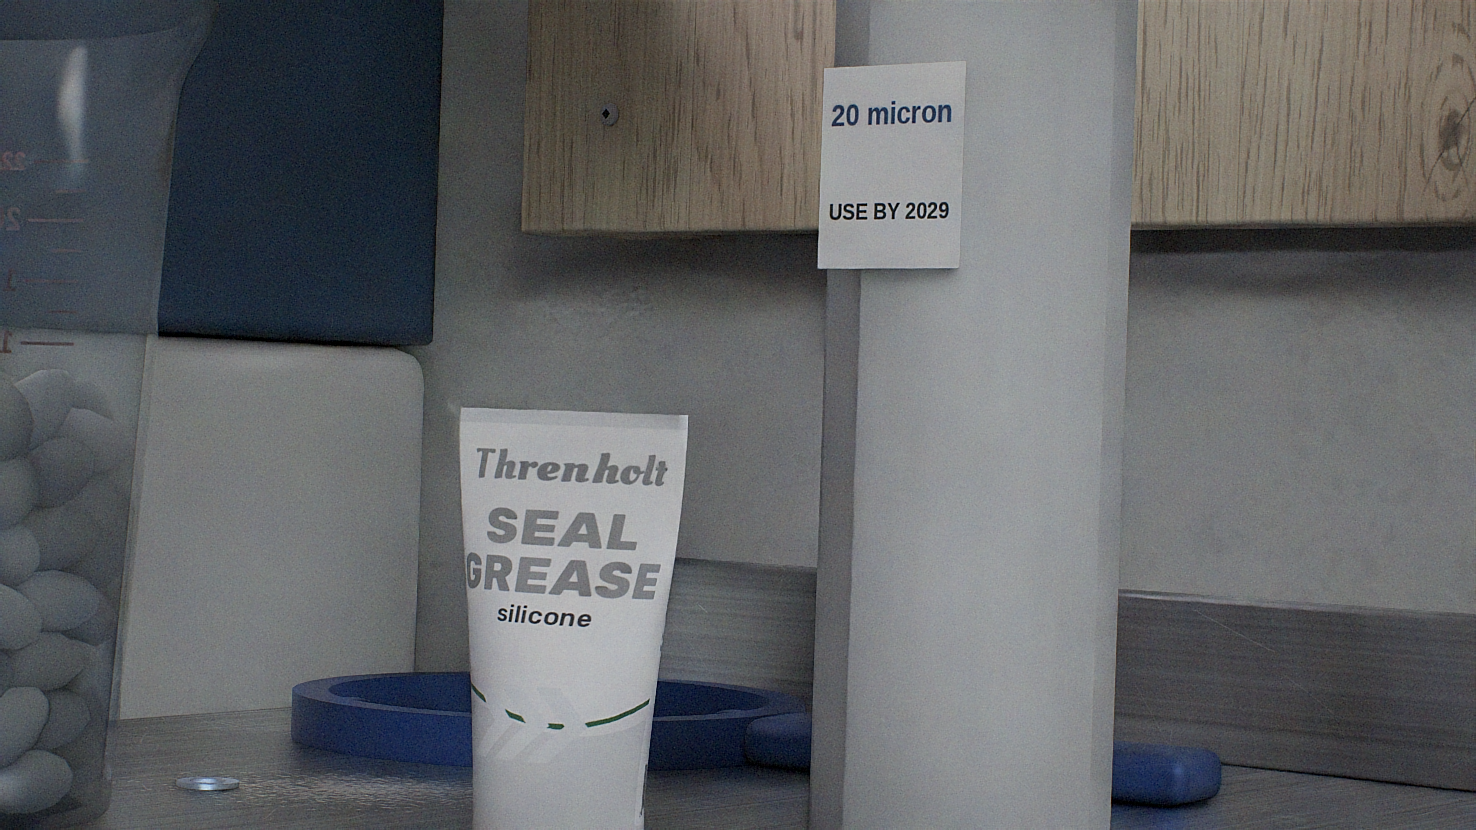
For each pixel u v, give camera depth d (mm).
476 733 525
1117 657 954
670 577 519
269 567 1049
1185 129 913
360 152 1077
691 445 1077
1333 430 926
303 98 1055
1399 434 913
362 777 829
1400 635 896
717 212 1021
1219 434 950
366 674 983
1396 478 913
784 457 1052
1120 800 828
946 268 608
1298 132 891
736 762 884
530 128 1072
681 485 519
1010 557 608
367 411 1083
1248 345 944
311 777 826
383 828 732
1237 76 903
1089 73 614
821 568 627
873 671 614
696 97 1027
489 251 1137
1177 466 959
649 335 1090
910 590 607
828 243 618
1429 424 907
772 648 1036
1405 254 913
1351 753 905
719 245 1071
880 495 614
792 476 1050
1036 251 608
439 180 1153
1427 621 891
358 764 859
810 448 1046
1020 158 608
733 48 1018
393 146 1090
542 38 1070
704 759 876
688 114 1029
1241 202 902
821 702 626
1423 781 891
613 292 1100
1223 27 906
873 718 614
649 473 521
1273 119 896
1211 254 953
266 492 1046
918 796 607
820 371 1044
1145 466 966
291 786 801
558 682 517
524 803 516
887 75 610
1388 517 915
